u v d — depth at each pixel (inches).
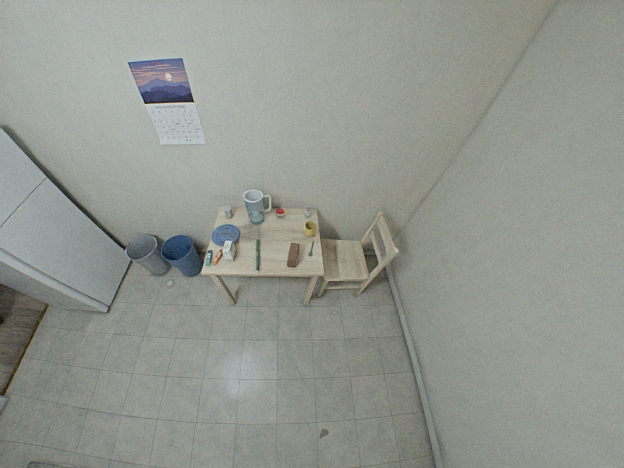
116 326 65.24
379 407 56.46
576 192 24.37
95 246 62.14
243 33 29.66
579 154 23.61
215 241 53.70
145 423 50.08
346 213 67.23
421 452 49.29
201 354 62.74
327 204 63.57
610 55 19.27
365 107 39.91
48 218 46.17
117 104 37.03
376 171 53.33
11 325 59.95
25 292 52.00
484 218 41.27
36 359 55.11
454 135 44.36
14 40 25.48
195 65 32.99
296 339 67.50
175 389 56.21
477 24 27.22
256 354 63.98
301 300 75.86
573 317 24.17
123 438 47.05
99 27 26.44
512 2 24.15
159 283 76.15
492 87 35.15
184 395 55.52
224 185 56.34
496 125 37.28
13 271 39.23
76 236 54.98
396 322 72.45
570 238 25.31
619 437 18.02
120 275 73.62
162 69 32.95
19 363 53.27
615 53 18.90
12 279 43.50
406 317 69.87
